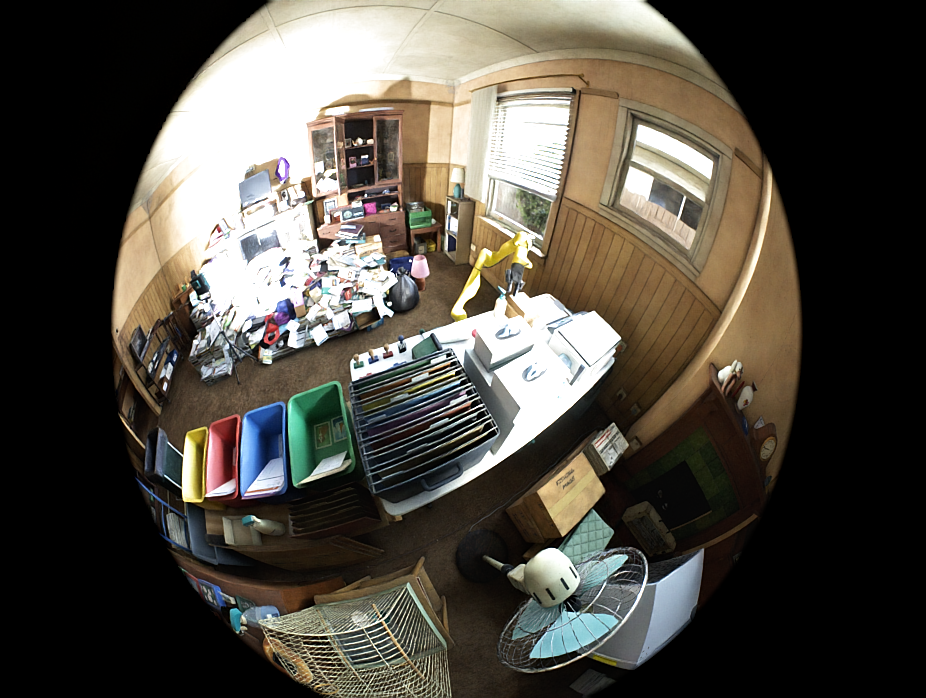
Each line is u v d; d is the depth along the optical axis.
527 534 0.941
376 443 0.501
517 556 0.923
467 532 1.043
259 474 0.561
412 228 3.123
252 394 1.422
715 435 0.468
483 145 2.040
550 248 1.895
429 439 0.541
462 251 3.209
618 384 1.503
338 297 2.056
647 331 1.180
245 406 1.316
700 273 0.690
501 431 0.641
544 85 1.164
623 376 1.445
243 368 1.584
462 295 1.454
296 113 1.440
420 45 1.035
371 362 0.981
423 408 0.574
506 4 0.377
